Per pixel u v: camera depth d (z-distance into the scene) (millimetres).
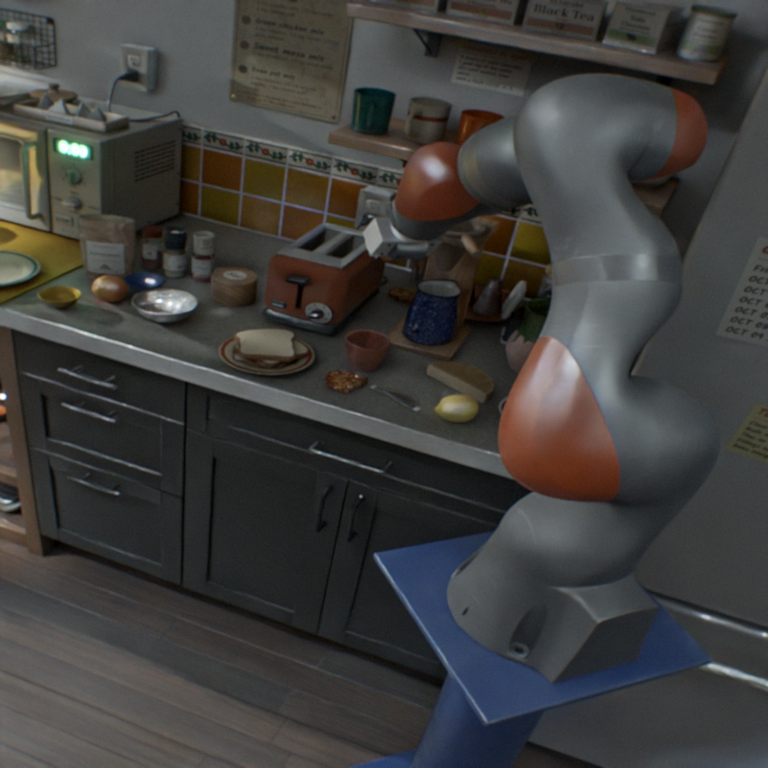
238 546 2008
